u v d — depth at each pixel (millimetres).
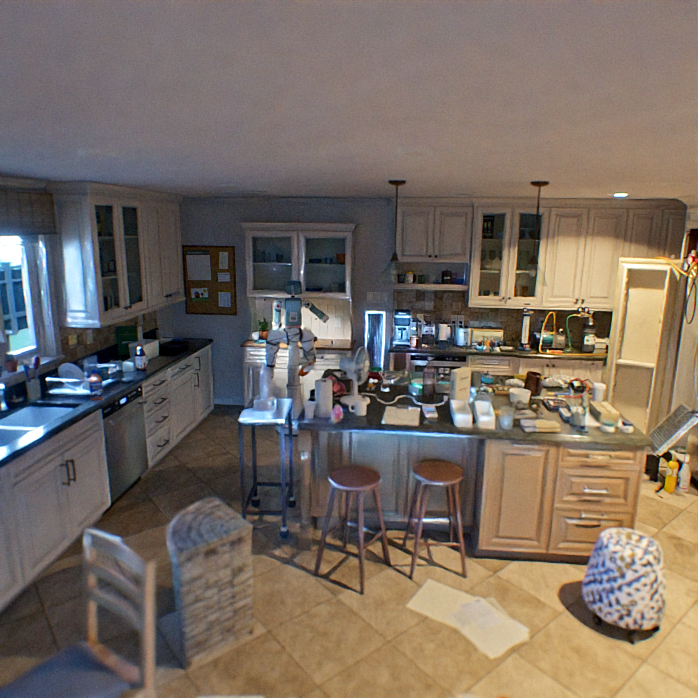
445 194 4949
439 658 2675
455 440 3576
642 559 2719
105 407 3792
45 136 1935
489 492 3348
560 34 872
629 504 3273
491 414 3463
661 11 770
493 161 2517
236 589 2691
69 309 4177
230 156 2459
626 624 2752
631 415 5167
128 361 4598
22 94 1311
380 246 5899
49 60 1039
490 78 1136
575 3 751
